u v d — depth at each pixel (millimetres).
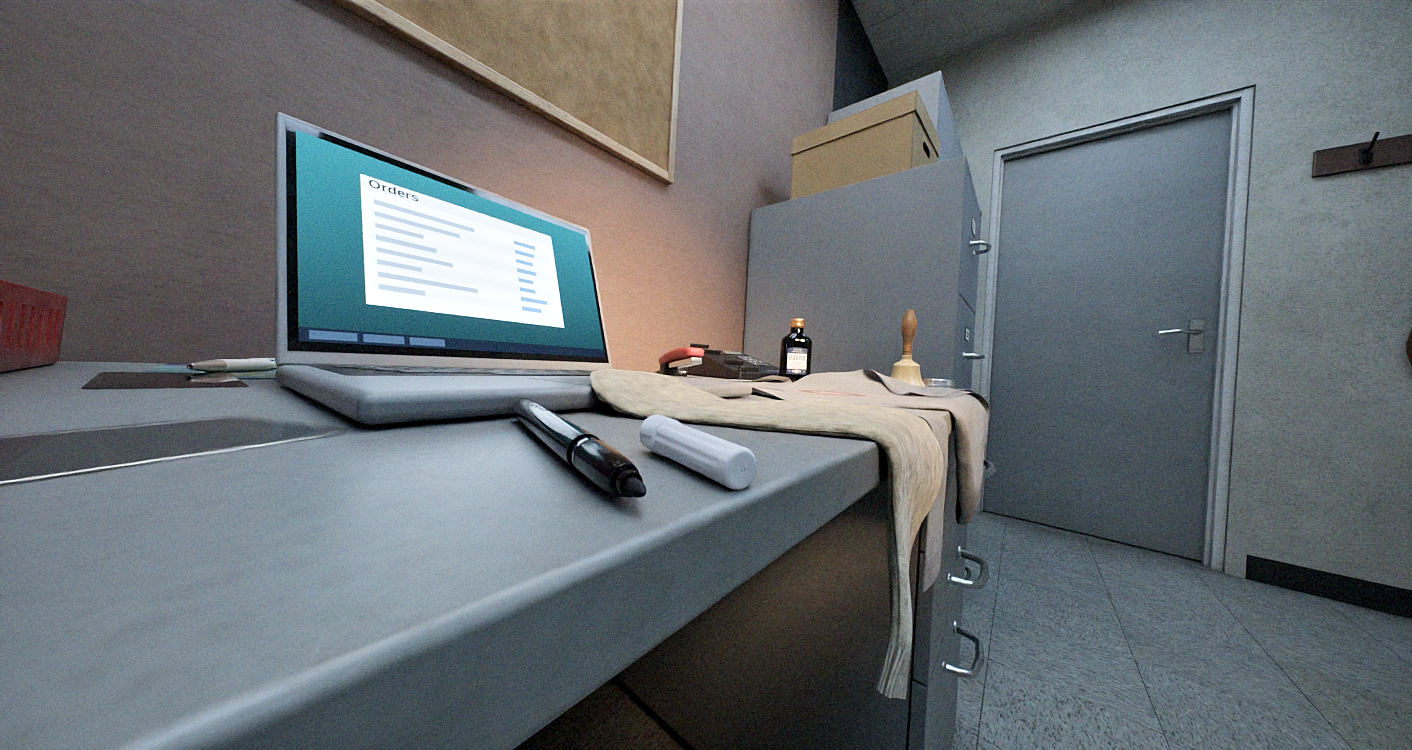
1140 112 1805
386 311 347
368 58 579
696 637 735
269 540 66
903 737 504
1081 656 1076
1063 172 2027
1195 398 1722
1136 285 1848
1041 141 2040
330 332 312
